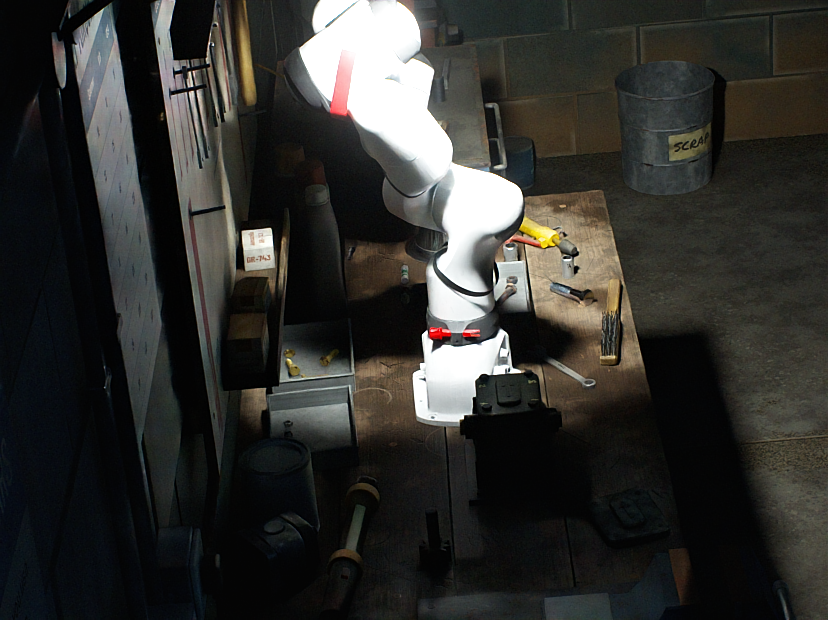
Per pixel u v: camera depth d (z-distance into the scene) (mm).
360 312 3924
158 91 2812
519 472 3340
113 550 2352
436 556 3177
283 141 4529
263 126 4796
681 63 6450
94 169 2417
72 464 2188
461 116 4569
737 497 4926
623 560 3169
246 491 3250
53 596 2033
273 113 4680
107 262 2323
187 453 3058
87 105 2406
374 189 4385
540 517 3287
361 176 4367
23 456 1937
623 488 3339
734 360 5477
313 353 3796
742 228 6133
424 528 3286
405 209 3498
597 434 3485
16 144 1886
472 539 3250
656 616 2780
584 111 6620
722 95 6609
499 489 3347
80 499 2180
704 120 6302
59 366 2150
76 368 2243
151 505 2695
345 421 3581
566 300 3899
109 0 2069
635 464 3396
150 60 2792
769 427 5180
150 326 2751
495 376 3403
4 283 1918
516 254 4027
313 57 3284
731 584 2782
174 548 2630
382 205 4402
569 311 3861
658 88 6499
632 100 6266
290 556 3158
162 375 2854
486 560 3199
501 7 6461
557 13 6474
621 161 6604
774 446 5104
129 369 2549
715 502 4915
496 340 3600
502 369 3576
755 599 2755
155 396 2773
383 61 3281
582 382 3621
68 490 2145
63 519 2098
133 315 2616
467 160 4375
